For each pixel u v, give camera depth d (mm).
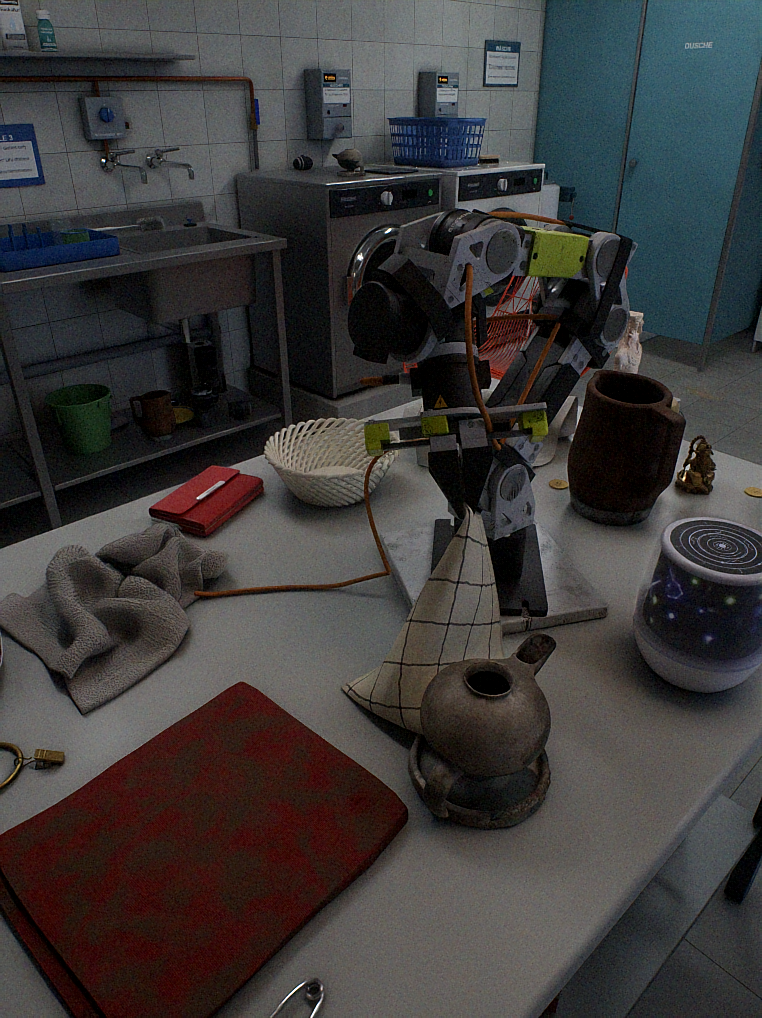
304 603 817
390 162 3555
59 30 2466
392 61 3436
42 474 2413
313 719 664
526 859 540
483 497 749
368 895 516
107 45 2586
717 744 635
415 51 3504
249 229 3143
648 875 536
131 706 679
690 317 3984
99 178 2739
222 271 2673
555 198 3981
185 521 942
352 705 680
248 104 3031
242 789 580
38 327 2788
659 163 3818
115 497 2805
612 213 4113
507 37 3872
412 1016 446
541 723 554
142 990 447
